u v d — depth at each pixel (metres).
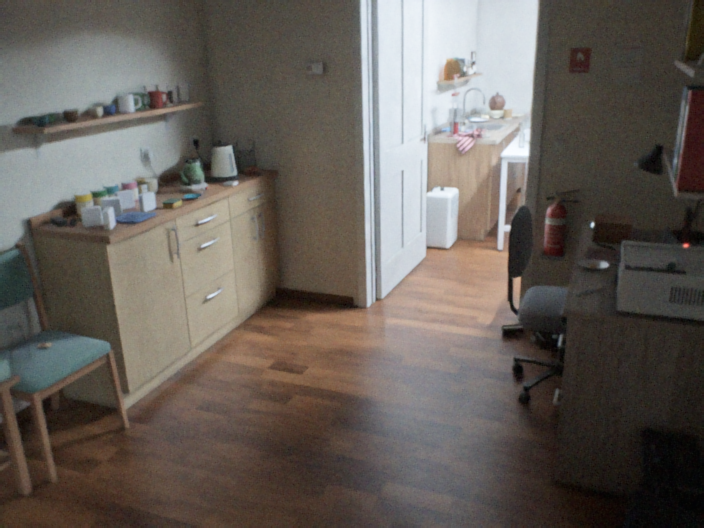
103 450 2.857
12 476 2.700
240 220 3.896
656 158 3.011
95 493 2.584
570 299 2.427
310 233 4.292
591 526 2.344
